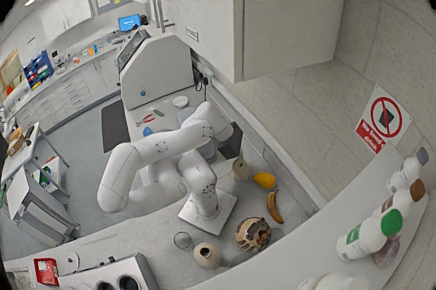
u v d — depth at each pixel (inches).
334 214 9.98
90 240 30.00
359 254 6.61
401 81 10.49
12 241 47.33
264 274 8.31
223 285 8.06
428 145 9.28
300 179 31.07
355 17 11.72
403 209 6.48
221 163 41.22
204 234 32.11
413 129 10.80
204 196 26.70
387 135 14.14
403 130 11.98
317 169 27.49
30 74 74.17
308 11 11.49
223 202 35.08
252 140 43.07
